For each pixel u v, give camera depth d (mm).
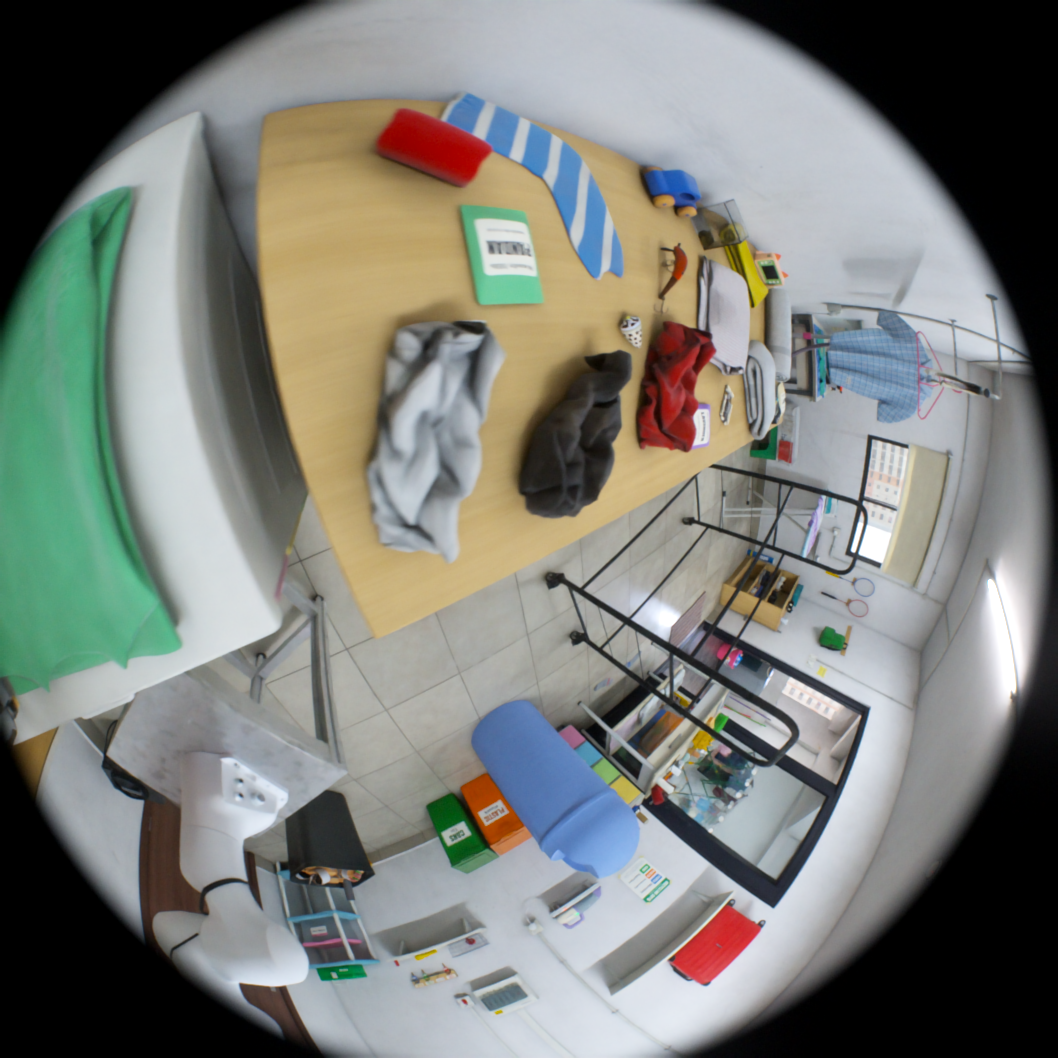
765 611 2670
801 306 1046
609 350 323
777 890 661
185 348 115
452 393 203
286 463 432
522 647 1620
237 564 162
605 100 145
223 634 163
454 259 214
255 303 368
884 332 540
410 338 186
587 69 97
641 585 2076
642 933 796
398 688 1290
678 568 2329
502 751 1426
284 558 302
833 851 626
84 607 81
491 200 207
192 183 67
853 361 749
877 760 938
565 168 220
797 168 149
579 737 1911
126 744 193
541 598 1590
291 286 160
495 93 139
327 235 157
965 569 778
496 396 271
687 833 1357
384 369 217
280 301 159
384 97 114
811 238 349
